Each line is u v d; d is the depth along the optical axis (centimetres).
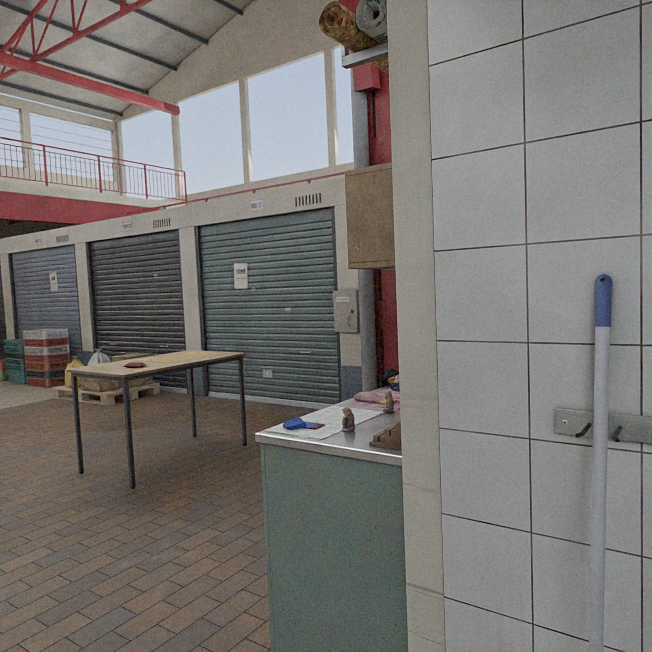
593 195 102.9
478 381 118.7
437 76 118.3
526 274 111.1
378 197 159.8
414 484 130.5
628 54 97.8
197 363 422.1
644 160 97.8
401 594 154.9
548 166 107.0
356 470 160.2
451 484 124.3
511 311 113.4
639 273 99.6
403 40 122.8
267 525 183.1
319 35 1441.3
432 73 118.9
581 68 102.3
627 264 100.6
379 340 332.9
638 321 100.4
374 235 161.6
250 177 1624.8
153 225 727.7
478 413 119.3
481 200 115.1
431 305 124.2
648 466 101.4
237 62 1611.4
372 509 158.1
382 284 328.4
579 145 103.6
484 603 122.1
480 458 119.9
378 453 154.3
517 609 117.9
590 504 107.7
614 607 106.7
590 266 104.2
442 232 120.6
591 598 97.9
